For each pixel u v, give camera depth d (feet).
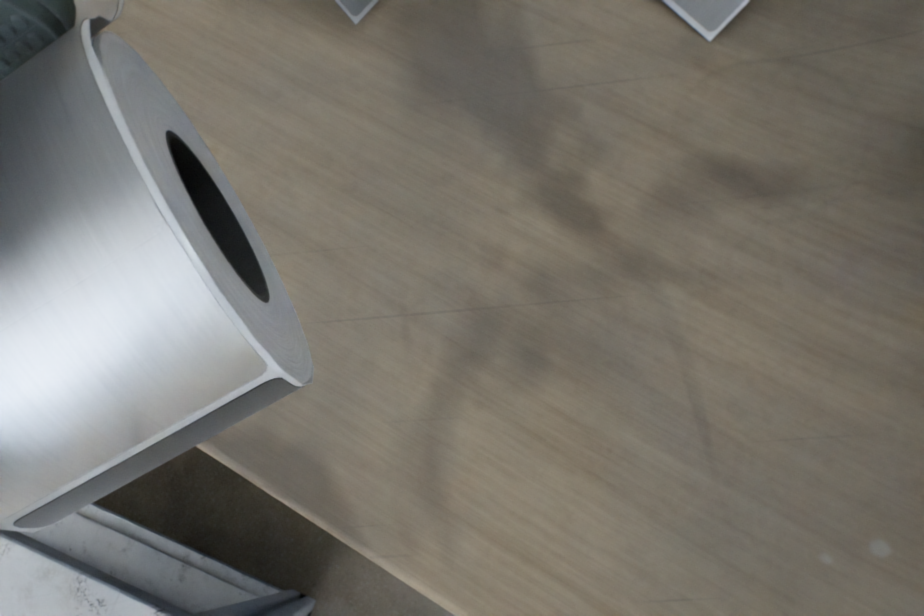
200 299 0.384
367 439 0.974
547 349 0.976
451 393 0.976
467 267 1.009
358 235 1.033
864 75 1.011
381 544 0.945
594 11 1.068
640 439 0.942
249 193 1.061
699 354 0.956
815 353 0.944
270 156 1.070
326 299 1.018
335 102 1.078
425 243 1.021
